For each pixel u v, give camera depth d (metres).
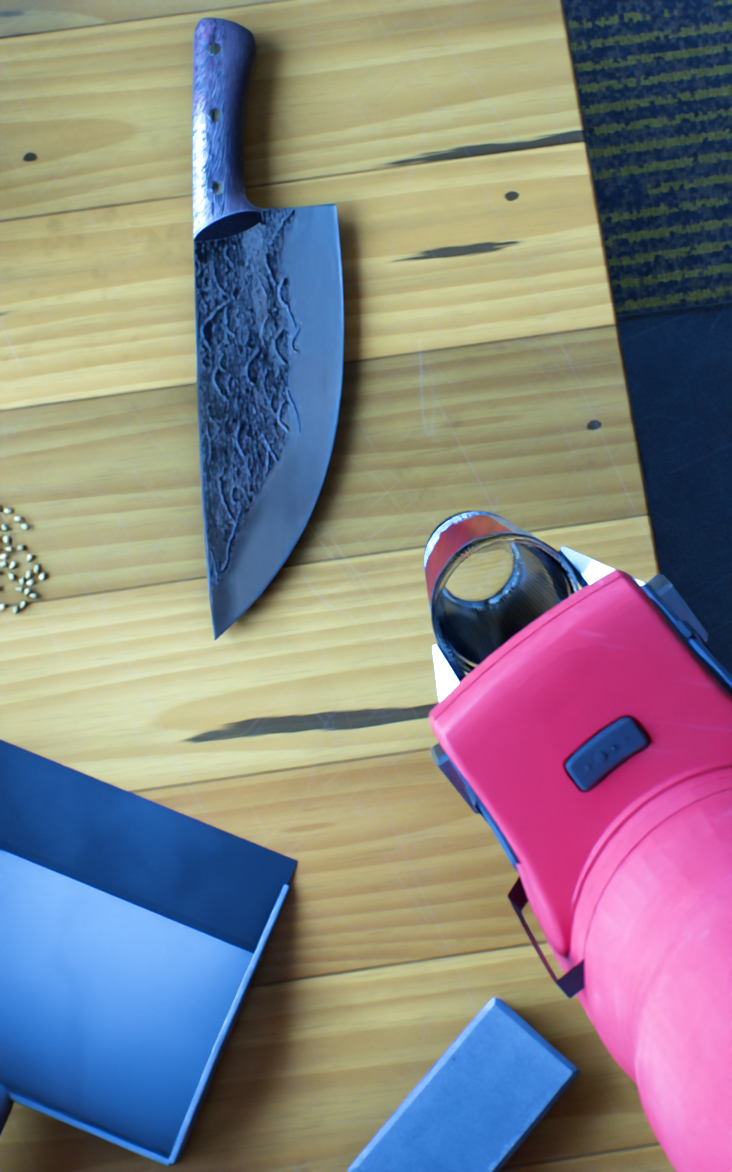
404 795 1.165
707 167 2.024
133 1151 1.094
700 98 2.038
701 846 0.600
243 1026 1.141
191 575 1.189
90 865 1.151
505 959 1.148
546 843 0.626
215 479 1.190
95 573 1.189
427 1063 1.137
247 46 1.233
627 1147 1.129
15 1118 1.131
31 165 1.237
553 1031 1.141
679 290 2.000
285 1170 1.126
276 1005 1.143
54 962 1.143
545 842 0.626
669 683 0.625
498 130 1.243
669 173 2.023
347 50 1.252
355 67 1.250
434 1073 1.112
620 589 0.626
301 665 1.180
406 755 1.170
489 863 1.158
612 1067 1.137
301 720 1.173
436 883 1.156
